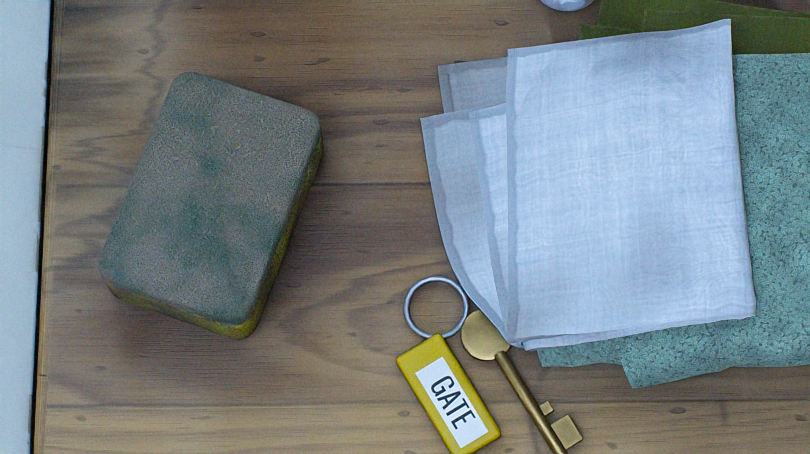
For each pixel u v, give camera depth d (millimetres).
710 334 762
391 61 831
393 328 797
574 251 780
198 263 773
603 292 772
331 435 785
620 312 767
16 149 833
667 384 790
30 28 849
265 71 830
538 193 793
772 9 833
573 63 813
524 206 794
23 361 806
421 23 836
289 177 783
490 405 788
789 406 787
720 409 787
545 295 780
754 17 823
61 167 818
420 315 799
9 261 819
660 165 776
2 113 838
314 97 827
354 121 823
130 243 775
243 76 830
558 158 793
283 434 785
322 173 817
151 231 776
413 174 817
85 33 836
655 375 764
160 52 833
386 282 803
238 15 838
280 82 829
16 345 808
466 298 797
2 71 844
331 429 785
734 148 773
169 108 791
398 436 785
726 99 779
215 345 796
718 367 763
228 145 787
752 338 757
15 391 803
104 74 830
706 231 766
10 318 812
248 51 833
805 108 783
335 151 820
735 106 785
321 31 835
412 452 783
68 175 817
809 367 792
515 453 782
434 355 789
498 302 797
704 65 790
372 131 822
